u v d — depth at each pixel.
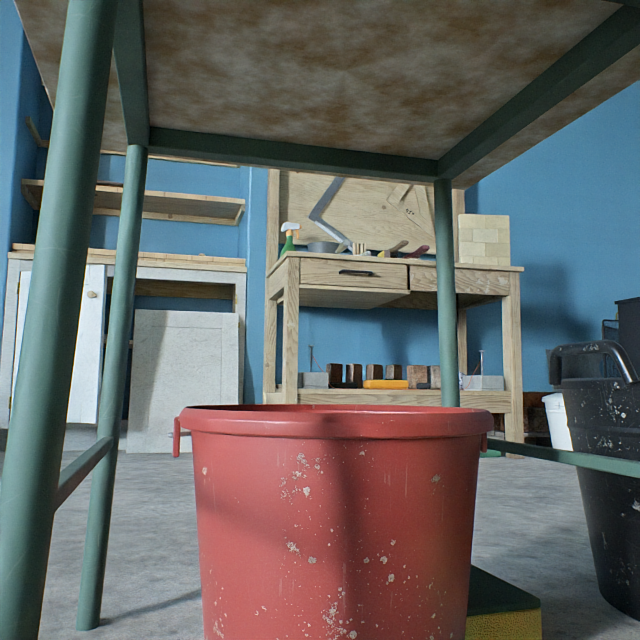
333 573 0.442
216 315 2.738
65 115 0.313
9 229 2.585
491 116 0.692
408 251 2.981
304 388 2.273
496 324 3.131
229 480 0.474
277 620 0.450
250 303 2.812
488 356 3.098
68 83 0.317
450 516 0.479
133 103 0.621
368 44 0.555
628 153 3.473
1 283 2.550
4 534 0.276
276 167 0.864
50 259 0.299
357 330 2.932
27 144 2.825
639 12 0.478
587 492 0.798
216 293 3.154
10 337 2.531
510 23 0.522
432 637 0.467
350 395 2.300
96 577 0.687
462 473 0.491
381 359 2.947
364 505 0.445
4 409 2.494
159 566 0.924
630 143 3.485
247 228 2.870
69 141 0.311
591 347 0.731
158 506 1.389
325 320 2.896
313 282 2.289
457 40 0.548
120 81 0.577
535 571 0.919
